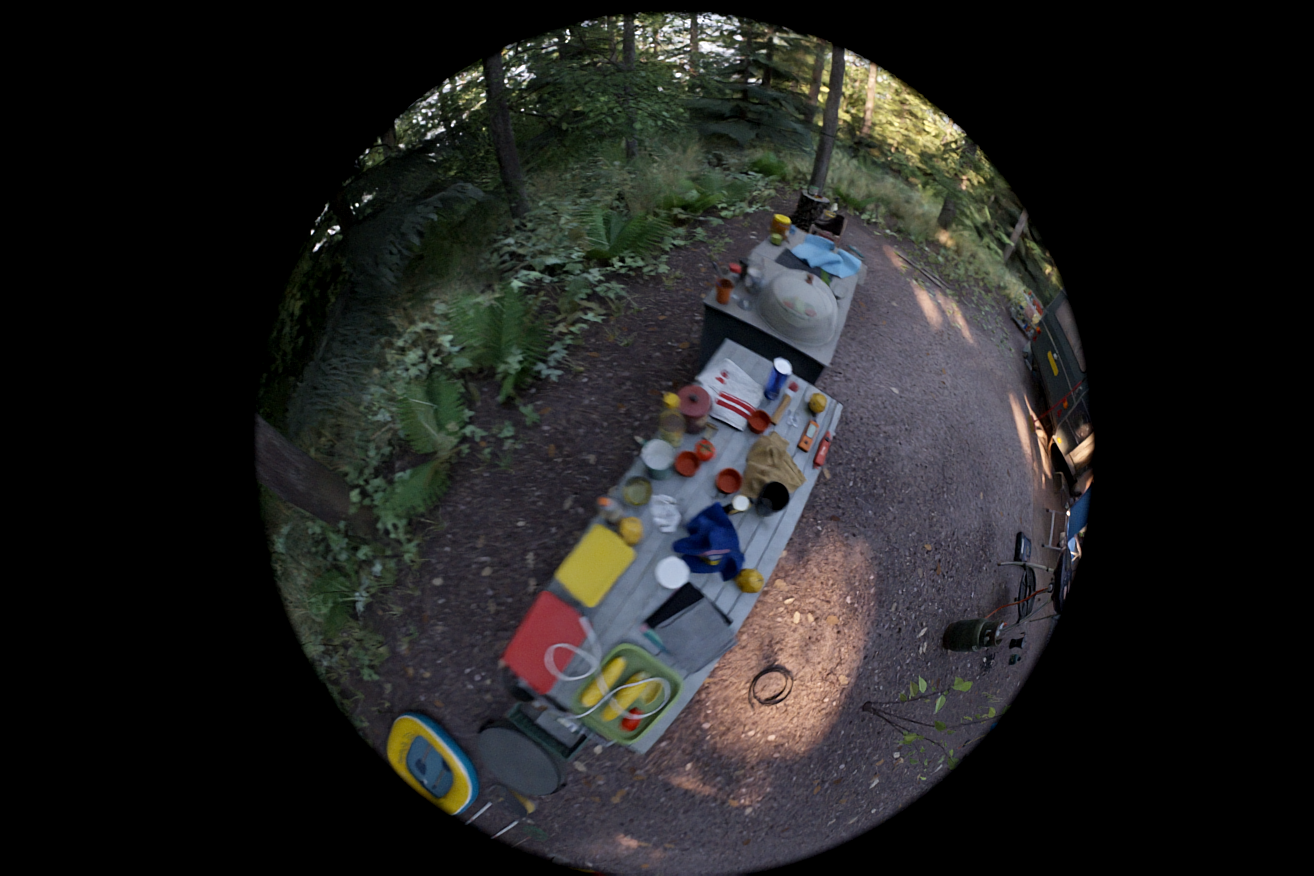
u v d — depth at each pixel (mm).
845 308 1166
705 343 1345
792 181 3851
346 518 1109
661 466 871
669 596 729
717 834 712
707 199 2606
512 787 741
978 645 847
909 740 615
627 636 685
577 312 2037
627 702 574
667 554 777
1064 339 1084
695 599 713
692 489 849
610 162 3327
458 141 1200
